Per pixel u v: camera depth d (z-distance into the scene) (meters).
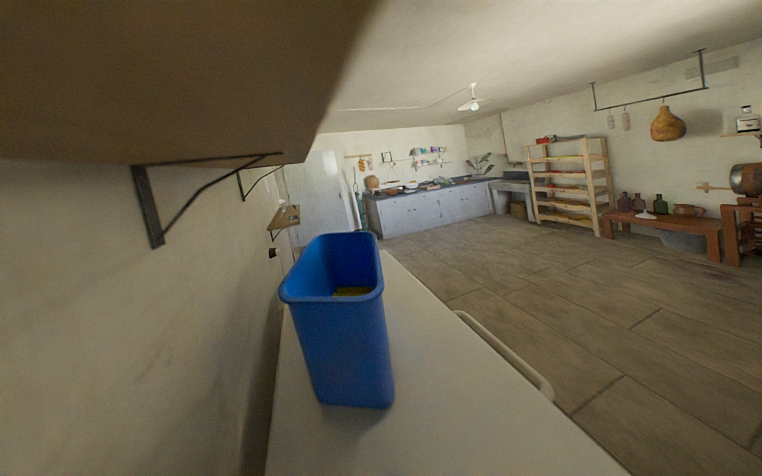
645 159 1.885
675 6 0.881
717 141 1.547
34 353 0.153
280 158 0.478
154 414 0.235
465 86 1.622
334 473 0.314
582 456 0.302
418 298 0.682
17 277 0.153
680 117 1.671
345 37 0.057
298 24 0.050
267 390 0.576
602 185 2.192
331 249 0.703
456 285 1.558
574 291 1.354
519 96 2.165
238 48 0.056
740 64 1.413
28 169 0.173
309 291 0.524
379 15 0.724
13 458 0.134
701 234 1.506
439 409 0.378
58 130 0.106
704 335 0.974
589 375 0.867
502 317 1.215
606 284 1.383
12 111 0.078
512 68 1.363
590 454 0.303
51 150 0.145
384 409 0.388
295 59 0.065
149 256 0.277
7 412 0.136
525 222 2.658
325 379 0.390
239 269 0.570
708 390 0.772
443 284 1.589
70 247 0.191
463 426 0.350
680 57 1.541
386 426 0.362
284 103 0.105
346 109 1.876
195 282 0.363
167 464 0.237
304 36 0.055
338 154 3.071
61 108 0.081
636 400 0.768
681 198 1.748
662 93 1.727
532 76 1.573
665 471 0.602
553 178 2.605
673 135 1.574
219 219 0.515
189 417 0.284
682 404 0.742
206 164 0.404
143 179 0.286
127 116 0.097
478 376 0.425
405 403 0.393
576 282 1.436
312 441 0.354
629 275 1.444
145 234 0.279
